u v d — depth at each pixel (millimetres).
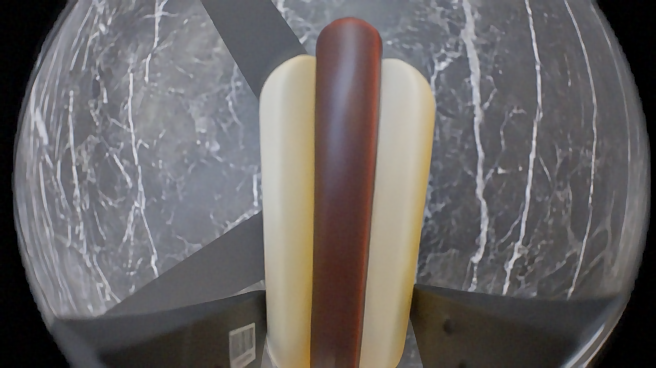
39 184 137
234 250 128
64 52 116
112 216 132
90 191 131
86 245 139
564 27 97
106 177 128
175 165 124
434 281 125
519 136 112
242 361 65
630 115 97
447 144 115
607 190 111
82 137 125
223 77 116
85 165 128
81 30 112
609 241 116
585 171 111
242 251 128
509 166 114
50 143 129
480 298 57
